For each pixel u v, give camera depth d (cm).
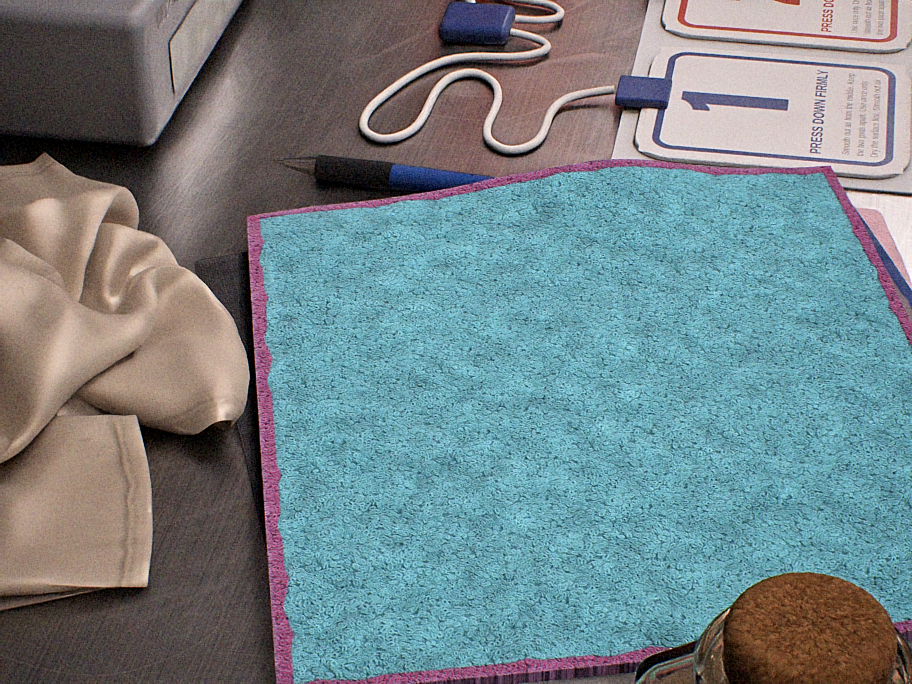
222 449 64.0
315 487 61.2
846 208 72.7
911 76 81.2
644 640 56.0
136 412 63.9
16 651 57.2
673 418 63.5
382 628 56.5
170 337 67.0
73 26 74.4
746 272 69.5
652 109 79.0
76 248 69.5
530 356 66.1
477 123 79.1
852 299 68.2
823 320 67.3
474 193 73.4
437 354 66.2
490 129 78.3
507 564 58.5
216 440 64.4
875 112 78.6
